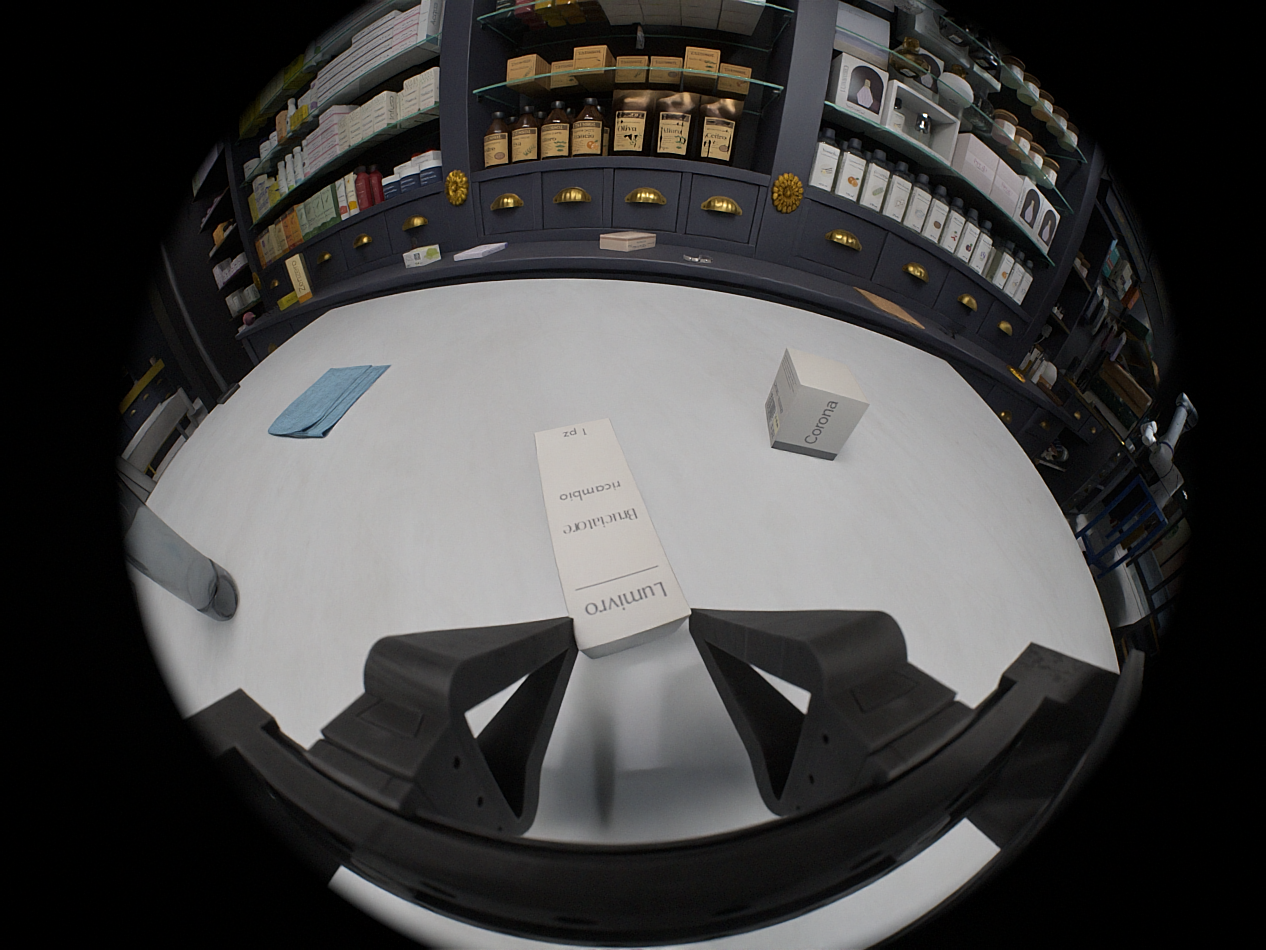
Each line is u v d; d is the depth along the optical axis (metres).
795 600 0.142
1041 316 0.482
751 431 0.232
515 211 0.596
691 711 0.104
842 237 0.566
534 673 0.071
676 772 0.084
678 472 0.197
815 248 0.622
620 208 0.603
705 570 0.153
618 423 0.224
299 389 0.234
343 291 0.495
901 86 0.219
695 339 0.336
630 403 0.242
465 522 0.156
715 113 0.416
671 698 0.108
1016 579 0.140
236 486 0.121
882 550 0.165
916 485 0.209
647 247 0.599
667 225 0.632
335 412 0.205
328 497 0.146
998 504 0.201
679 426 0.228
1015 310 0.525
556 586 0.139
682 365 0.291
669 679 0.114
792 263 0.658
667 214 0.610
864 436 0.246
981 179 0.309
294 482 0.146
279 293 0.602
